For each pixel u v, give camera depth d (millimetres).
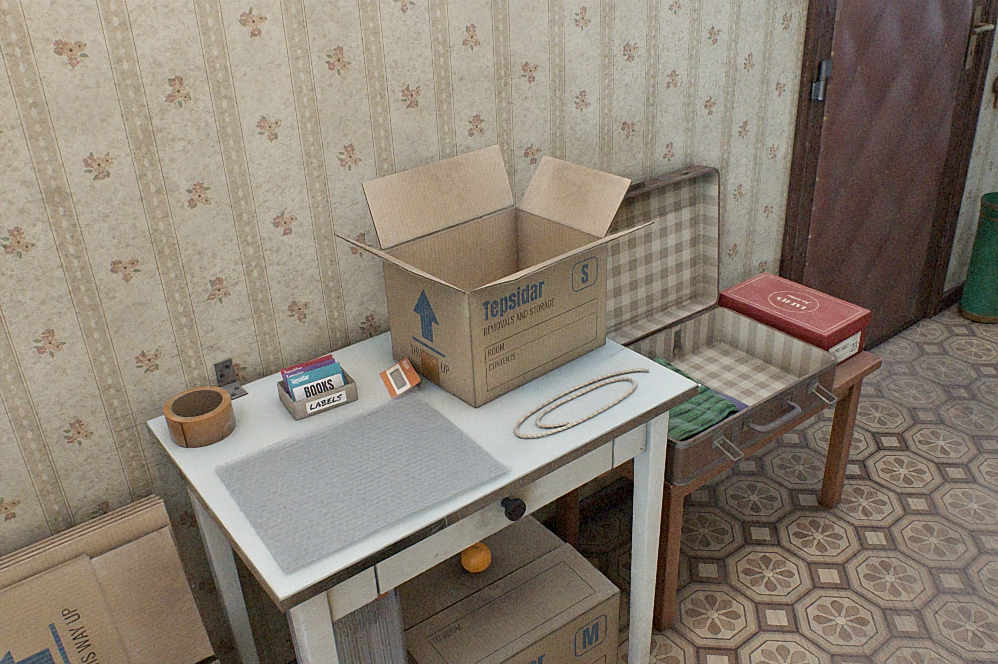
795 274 2475
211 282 1393
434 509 1167
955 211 2965
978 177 3013
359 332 1609
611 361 1492
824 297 2105
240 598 1553
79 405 1329
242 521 1160
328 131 1426
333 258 1518
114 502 1422
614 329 1991
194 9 1227
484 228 1569
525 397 1403
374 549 1102
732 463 1853
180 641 1435
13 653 1290
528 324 1393
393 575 1197
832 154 2358
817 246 2478
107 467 1393
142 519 1398
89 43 1159
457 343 1351
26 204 1181
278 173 1398
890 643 1850
